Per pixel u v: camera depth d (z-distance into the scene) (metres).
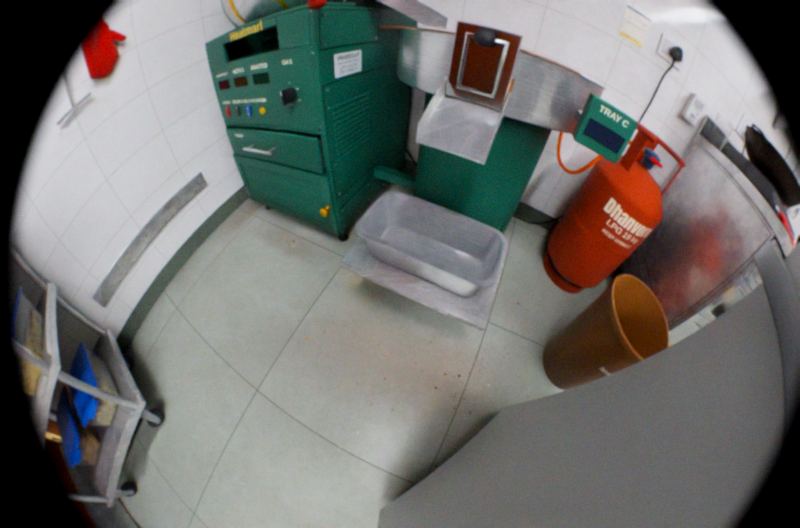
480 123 0.361
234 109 0.585
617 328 0.443
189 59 0.405
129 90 0.251
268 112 0.561
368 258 0.599
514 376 0.760
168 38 0.254
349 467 0.568
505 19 0.514
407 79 0.427
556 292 0.966
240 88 0.504
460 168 0.587
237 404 0.611
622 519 0.069
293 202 0.871
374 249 0.557
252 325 0.768
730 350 0.075
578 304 0.943
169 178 0.628
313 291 0.869
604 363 0.503
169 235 0.733
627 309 0.603
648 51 0.311
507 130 0.465
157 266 0.710
